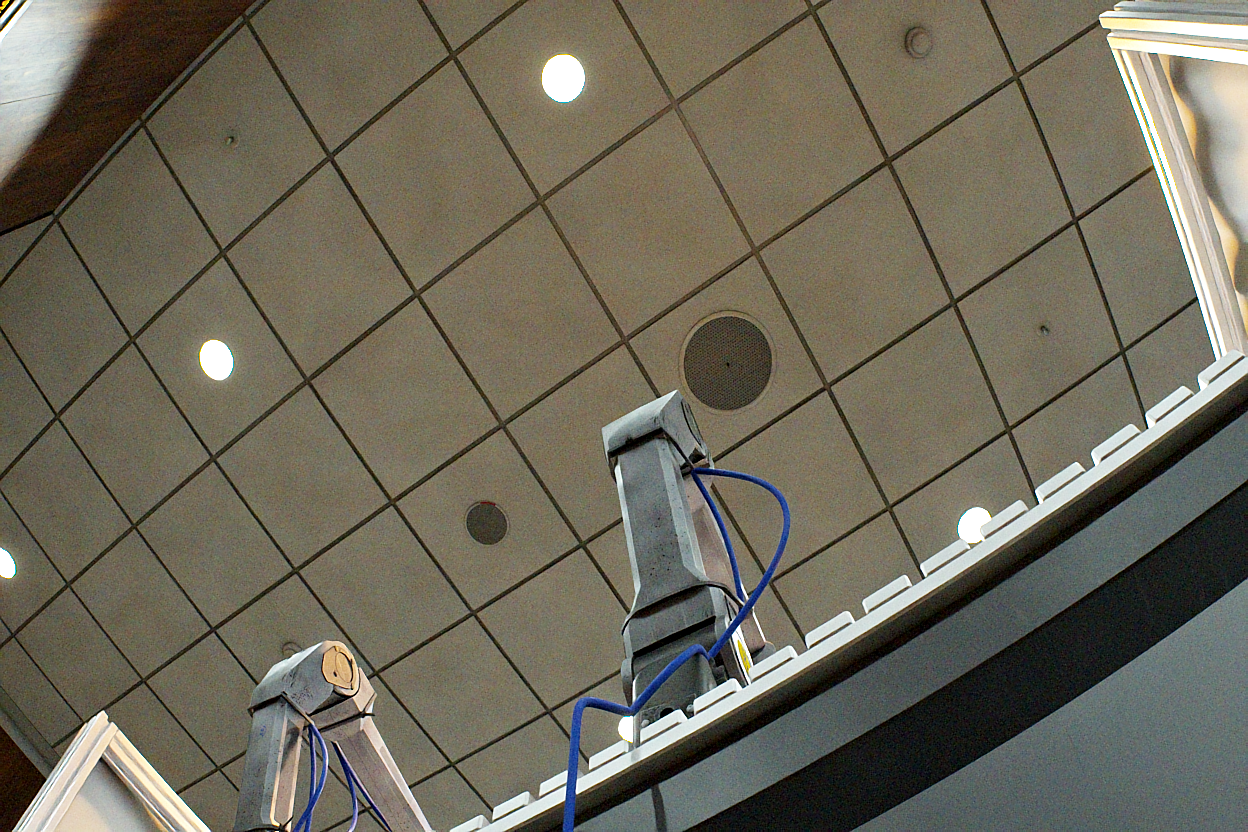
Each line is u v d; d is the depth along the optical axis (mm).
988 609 404
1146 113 990
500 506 3829
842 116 3299
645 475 738
